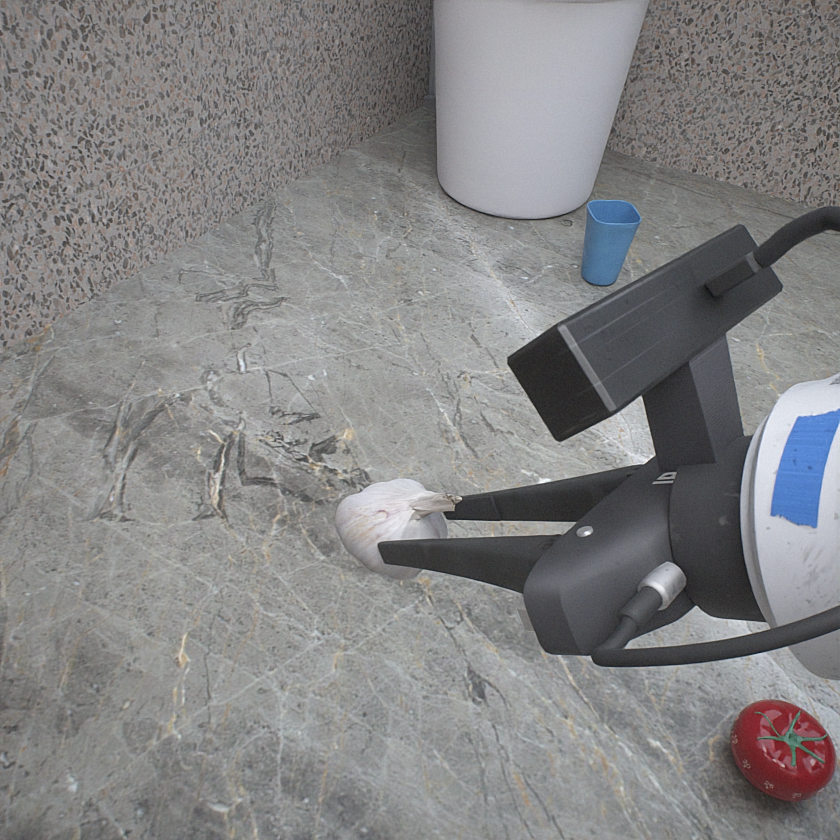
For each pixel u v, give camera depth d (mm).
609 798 561
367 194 1216
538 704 611
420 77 1445
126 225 976
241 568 690
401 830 538
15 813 533
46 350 896
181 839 526
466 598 679
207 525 723
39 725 578
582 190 1181
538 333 971
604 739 593
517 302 1019
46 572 676
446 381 894
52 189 865
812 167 1235
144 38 892
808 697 628
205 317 959
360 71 1276
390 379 891
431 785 561
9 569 676
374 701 606
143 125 939
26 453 777
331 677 618
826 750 546
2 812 533
